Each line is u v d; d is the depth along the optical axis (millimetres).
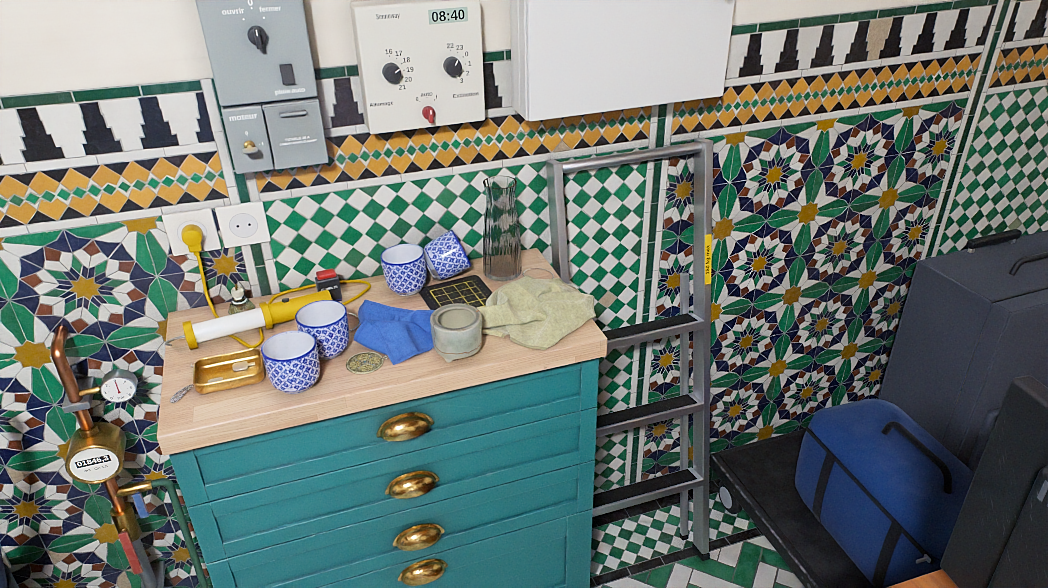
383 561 1534
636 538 2145
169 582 1829
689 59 1494
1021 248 2072
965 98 1905
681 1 1429
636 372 1999
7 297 1389
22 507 1605
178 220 1413
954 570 988
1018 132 2023
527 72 1406
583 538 1707
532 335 1406
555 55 1400
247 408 1248
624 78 1468
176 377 1322
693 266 1812
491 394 1424
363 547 1508
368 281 1589
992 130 1989
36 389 1490
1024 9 1829
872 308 2179
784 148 1798
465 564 1620
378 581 1558
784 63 1683
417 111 1411
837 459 1837
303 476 1363
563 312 1423
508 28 1448
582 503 1648
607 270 1803
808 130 1795
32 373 1472
